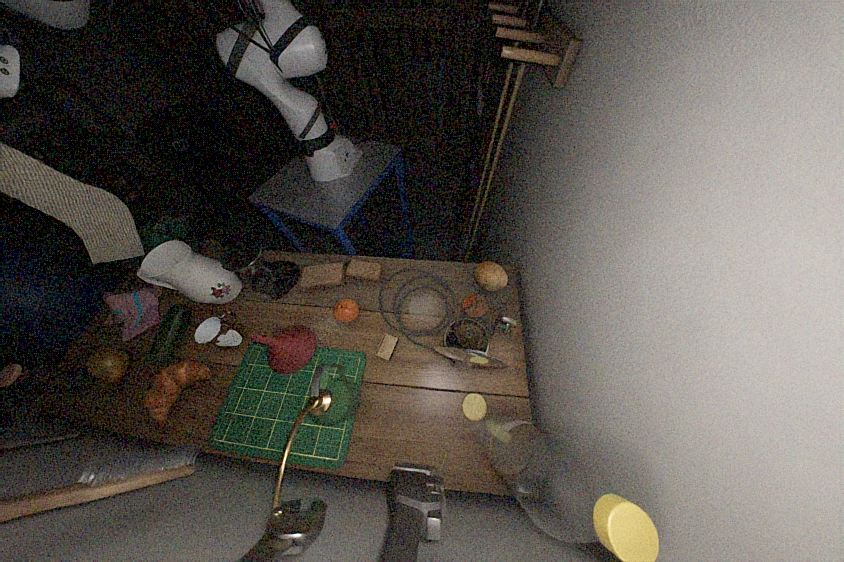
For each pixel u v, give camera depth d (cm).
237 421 42.2
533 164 54.9
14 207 88.8
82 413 42.7
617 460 23.4
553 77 41.0
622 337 24.4
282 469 24.8
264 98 176.2
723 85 15.5
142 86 147.3
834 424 9.7
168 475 24.3
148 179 149.0
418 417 43.1
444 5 123.4
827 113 10.3
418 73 156.0
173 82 162.1
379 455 40.1
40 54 84.2
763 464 12.2
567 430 33.2
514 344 50.0
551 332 40.7
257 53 45.7
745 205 14.2
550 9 48.0
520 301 58.2
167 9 127.4
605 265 27.9
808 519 10.0
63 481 24.6
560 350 37.2
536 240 50.4
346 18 130.8
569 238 36.8
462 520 31.1
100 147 112.3
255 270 51.5
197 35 135.3
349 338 51.1
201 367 45.7
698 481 15.6
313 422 42.5
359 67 155.1
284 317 53.8
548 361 41.0
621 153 26.1
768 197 13.0
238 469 38.7
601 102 30.0
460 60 142.9
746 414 13.3
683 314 18.1
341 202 69.8
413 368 47.7
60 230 116.9
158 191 143.0
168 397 42.4
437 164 222.8
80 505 21.4
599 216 29.6
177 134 138.3
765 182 13.1
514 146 72.7
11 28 73.9
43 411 42.6
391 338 49.5
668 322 19.3
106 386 45.6
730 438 14.0
